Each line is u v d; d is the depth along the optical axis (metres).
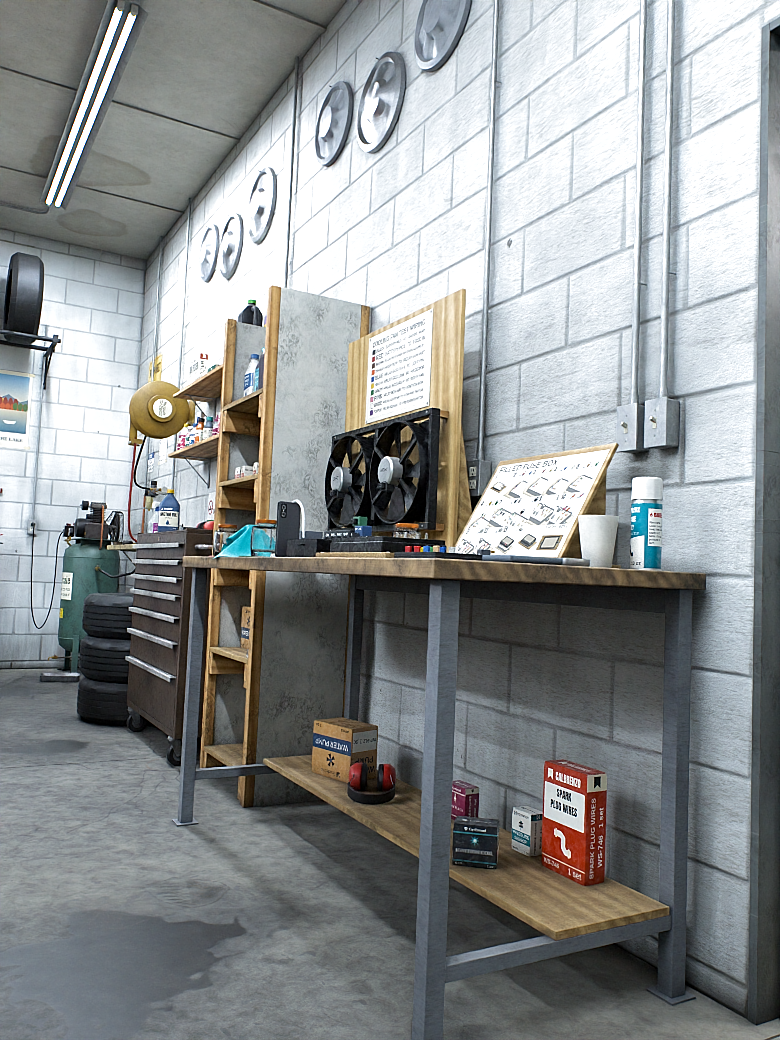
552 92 2.410
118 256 6.957
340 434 3.008
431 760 1.475
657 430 1.908
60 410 6.689
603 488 1.941
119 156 5.280
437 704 1.473
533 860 1.986
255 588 3.032
